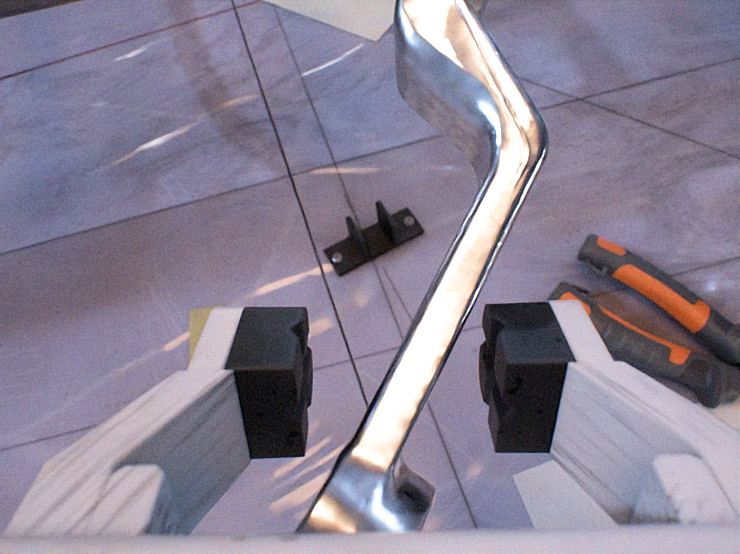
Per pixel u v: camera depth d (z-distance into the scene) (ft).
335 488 0.257
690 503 0.186
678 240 1.339
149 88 1.710
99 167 1.581
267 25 1.798
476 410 1.194
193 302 1.363
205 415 0.244
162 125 1.635
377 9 1.789
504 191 0.287
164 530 0.198
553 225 1.384
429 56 0.298
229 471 0.269
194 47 1.778
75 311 1.377
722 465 0.198
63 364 1.315
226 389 0.252
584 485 0.267
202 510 0.258
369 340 1.284
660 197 1.397
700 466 0.198
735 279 1.282
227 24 1.816
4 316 1.386
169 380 0.247
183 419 0.232
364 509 0.254
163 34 1.818
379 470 0.265
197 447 0.244
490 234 0.286
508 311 0.289
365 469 0.265
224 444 0.261
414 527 0.255
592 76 1.595
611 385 0.239
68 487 0.196
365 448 0.268
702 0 1.704
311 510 0.252
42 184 1.570
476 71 0.291
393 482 0.265
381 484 0.262
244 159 1.553
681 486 0.192
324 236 1.420
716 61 1.587
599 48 1.643
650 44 1.635
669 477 0.195
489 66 0.289
